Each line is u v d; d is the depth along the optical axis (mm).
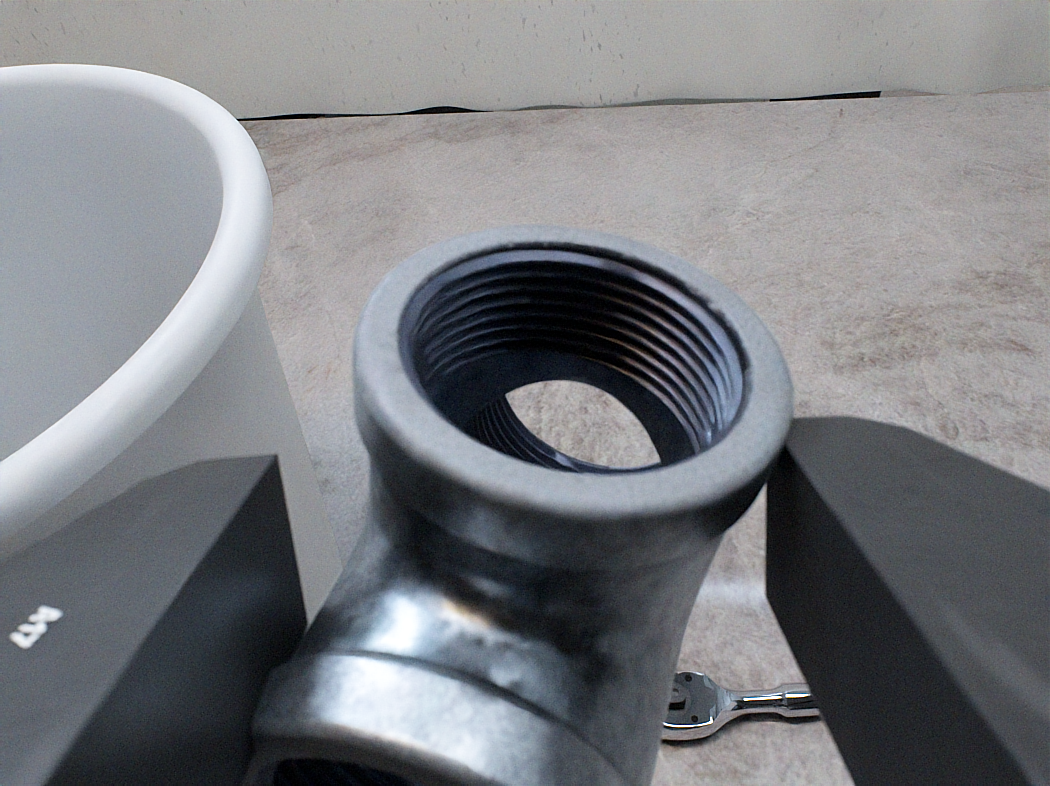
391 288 106
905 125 780
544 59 835
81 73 390
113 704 66
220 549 89
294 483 393
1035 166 720
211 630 85
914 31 778
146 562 85
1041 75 795
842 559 82
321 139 871
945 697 61
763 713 440
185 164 383
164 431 283
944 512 82
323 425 606
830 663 88
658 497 86
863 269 657
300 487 403
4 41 890
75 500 262
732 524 96
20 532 252
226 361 311
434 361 118
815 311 632
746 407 99
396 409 91
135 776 68
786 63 806
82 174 423
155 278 460
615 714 98
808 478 91
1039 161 724
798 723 435
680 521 87
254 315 343
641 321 122
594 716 96
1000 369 577
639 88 845
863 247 674
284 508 110
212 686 84
